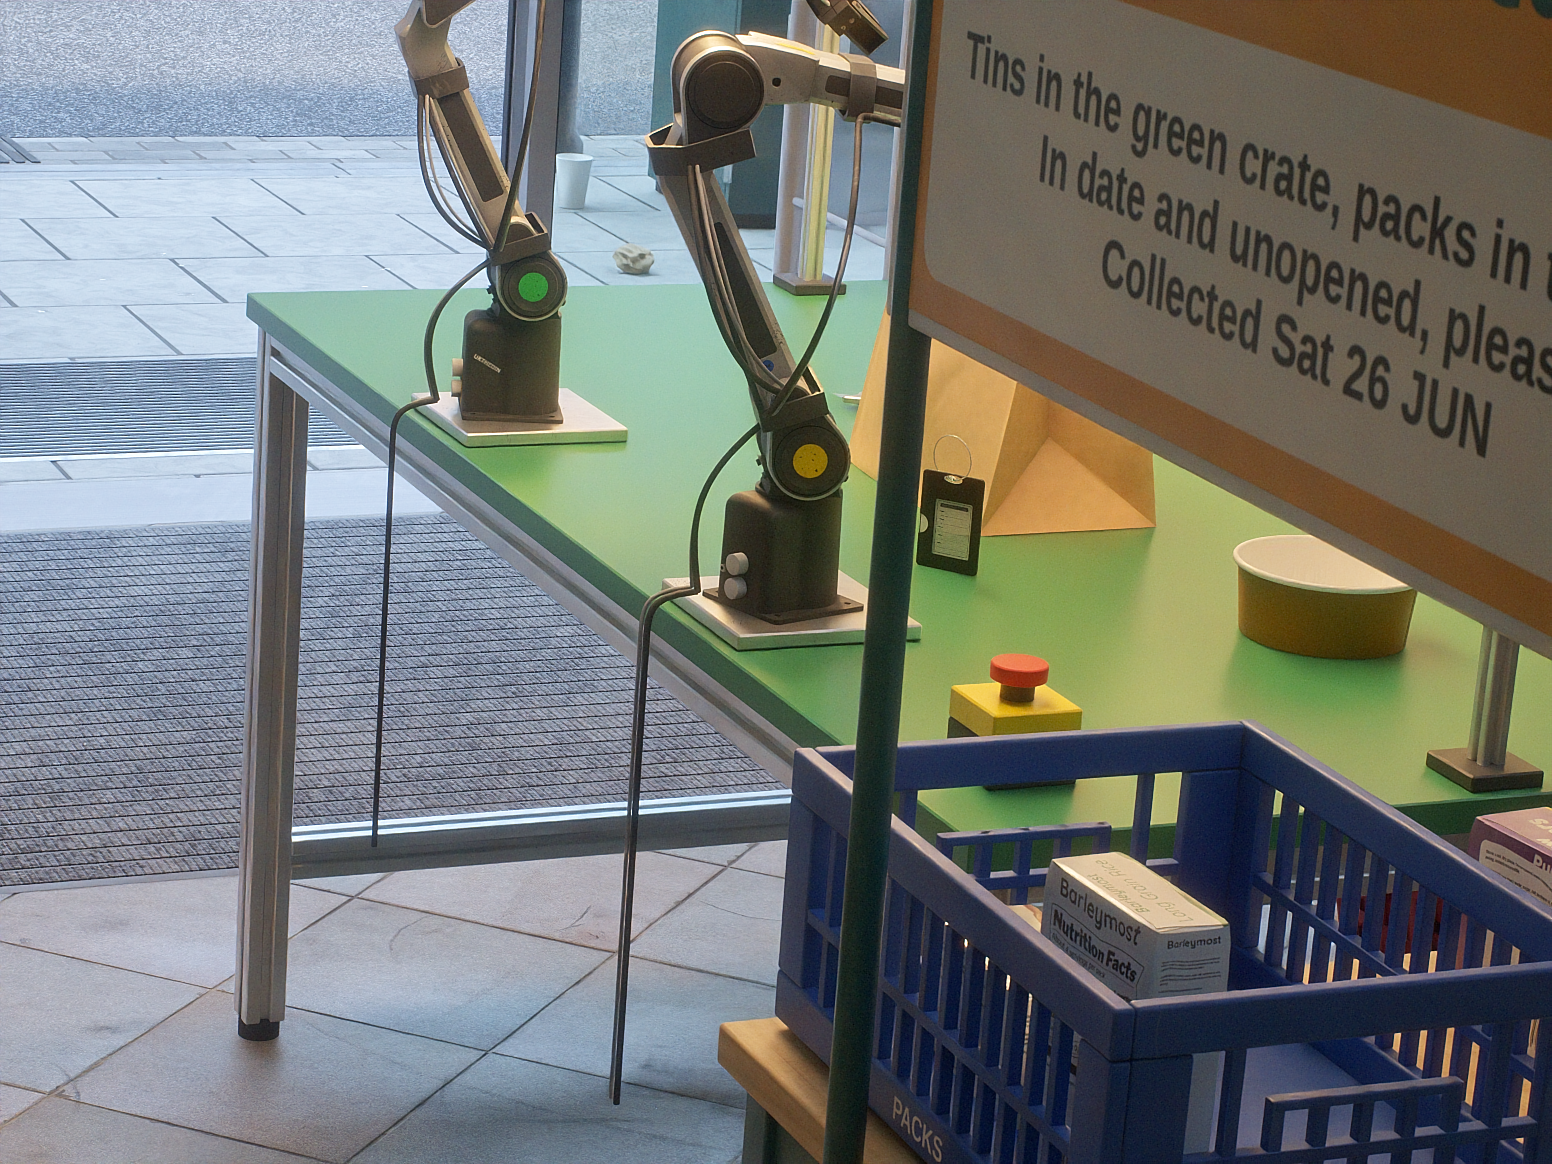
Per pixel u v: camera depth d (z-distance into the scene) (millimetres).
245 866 4200
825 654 2986
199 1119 4032
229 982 4385
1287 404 1679
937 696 2906
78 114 9516
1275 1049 2318
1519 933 2121
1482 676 2794
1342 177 1631
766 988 4479
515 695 5419
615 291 4179
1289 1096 1989
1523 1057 2133
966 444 3357
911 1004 2147
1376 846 2250
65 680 5344
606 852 4337
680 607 3078
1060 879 2089
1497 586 1544
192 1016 4286
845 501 3420
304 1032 4266
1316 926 2317
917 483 2037
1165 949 2010
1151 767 2362
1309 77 1650
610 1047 4285
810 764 2257
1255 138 1692
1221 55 1714
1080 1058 1964
